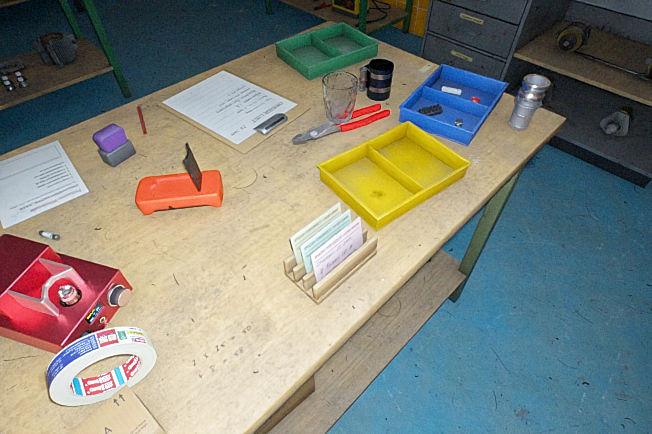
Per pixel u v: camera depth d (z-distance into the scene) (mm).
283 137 876
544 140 876
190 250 666
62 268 530
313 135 859
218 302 600
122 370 511
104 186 769
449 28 2222
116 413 457
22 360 539
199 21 3313
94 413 457
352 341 1235
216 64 2816
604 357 1395
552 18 2191
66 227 699
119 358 541
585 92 2372
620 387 1327
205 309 592
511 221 1823
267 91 995
